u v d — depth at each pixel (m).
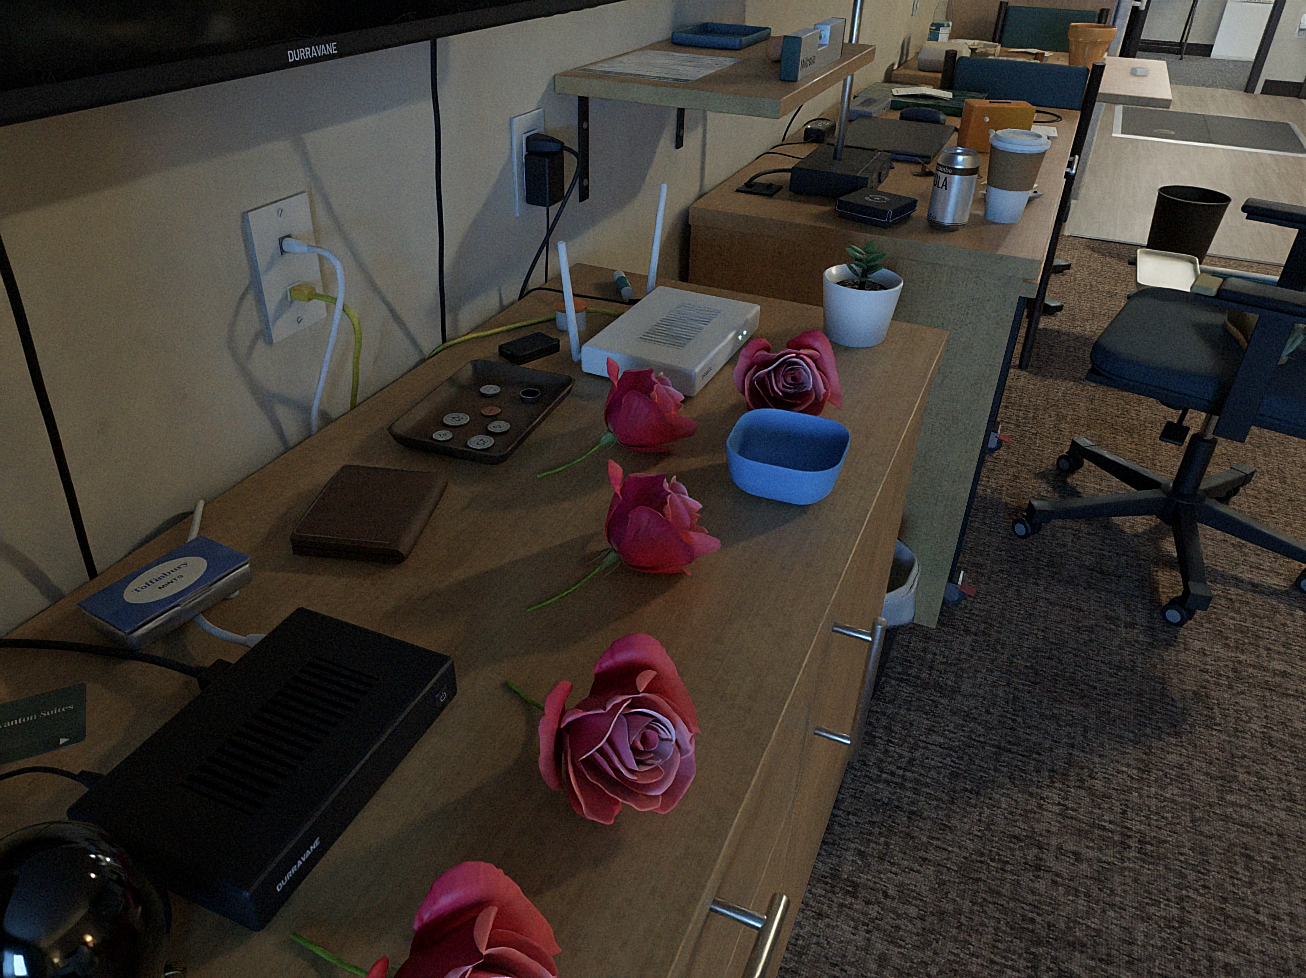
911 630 1.856
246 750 0.524
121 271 0.680
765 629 0.669
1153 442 2.524
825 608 0.691
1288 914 1.359
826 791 1.215
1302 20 6.788
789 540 0.761
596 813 0.505
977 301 1.525
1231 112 6.471
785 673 0.632
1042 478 2.352
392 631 0.656
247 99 0.746
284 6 0.574
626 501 0.704
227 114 0.732
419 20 0.692
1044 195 1.764
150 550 0.726
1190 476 2.016
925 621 1.863
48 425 0.603
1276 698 1.727
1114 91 2.780
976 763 1.578
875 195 1.614
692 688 0.618
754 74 1.200
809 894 1.364
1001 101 2.015
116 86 0.488
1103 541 2.130
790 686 0.622
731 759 0.569
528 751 0.570
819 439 0.850
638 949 0.466
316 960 0.457
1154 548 2.113
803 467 0.846
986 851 1.434
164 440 0.752
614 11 1.267
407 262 0.984
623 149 1.394
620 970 0.457
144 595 0.638
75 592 0.682
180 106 0.692
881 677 1.684
